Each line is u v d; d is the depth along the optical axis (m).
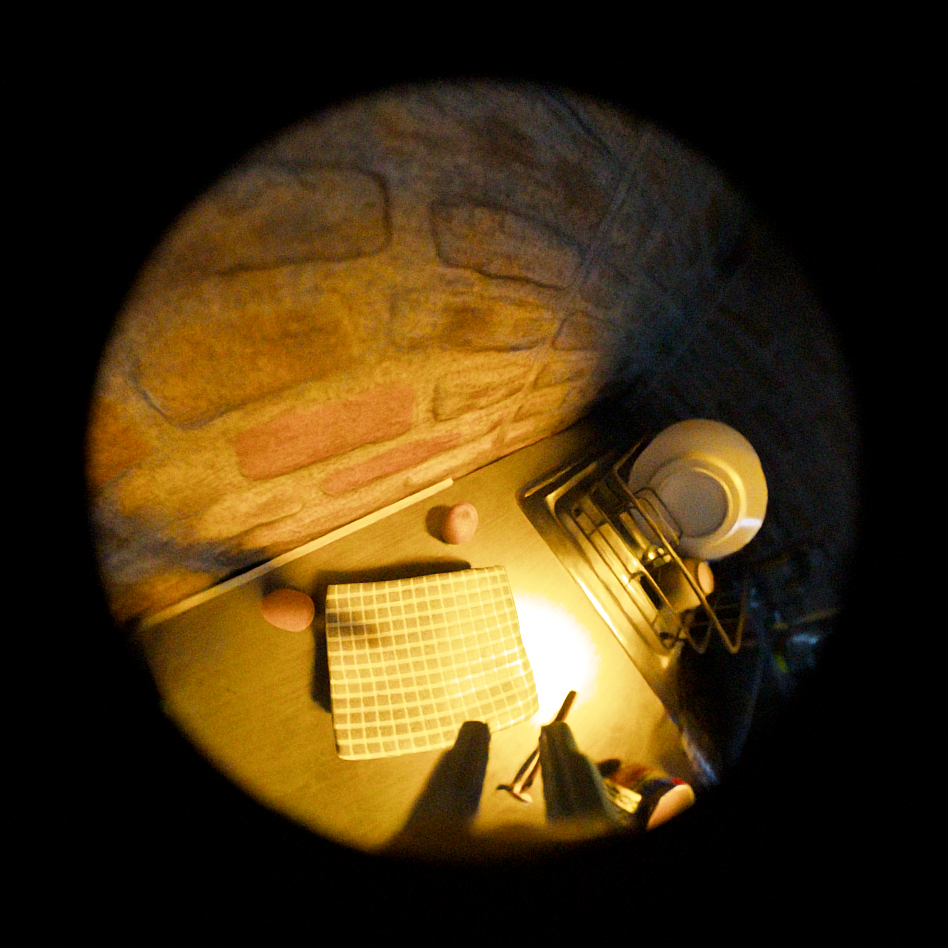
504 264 0.107
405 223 0.069
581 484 0.385
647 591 0.297
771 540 0.334
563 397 0.339
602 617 0.254
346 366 0.111
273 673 0.135
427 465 0.262
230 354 0.063
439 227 0.075
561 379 0.273
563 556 0.291
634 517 0.336
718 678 0.296
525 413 0.293
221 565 0.148
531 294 0.144
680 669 0.236
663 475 0.265
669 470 0.256
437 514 0.285
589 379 0.343
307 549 0.214
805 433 0.227
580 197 0.082
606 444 0.465
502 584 0.194
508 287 0.129
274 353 0.078
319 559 0.215
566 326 0.192
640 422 0.596
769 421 0.296
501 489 0.330
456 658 0.148
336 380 0.116
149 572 0.079
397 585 0.173
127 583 0.065
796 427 0.244
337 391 0.122
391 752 0.091
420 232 0.076
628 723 0.173
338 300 0.079
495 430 0.296
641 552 0.337
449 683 0.136
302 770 0.088
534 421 0.348
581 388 0.350
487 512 0.304
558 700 0.187
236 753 0.069
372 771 0.109
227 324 0.054
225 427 0.085
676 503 0.258
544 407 0.311
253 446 0.103
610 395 0.503
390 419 0.163
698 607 0.431
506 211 0.080
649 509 0.296
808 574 0.174
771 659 0.240
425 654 0.145
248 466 0.109
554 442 0.420
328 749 0.111
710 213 0.114
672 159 0.057
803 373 0.199
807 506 0.245
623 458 0.251
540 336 0.182
